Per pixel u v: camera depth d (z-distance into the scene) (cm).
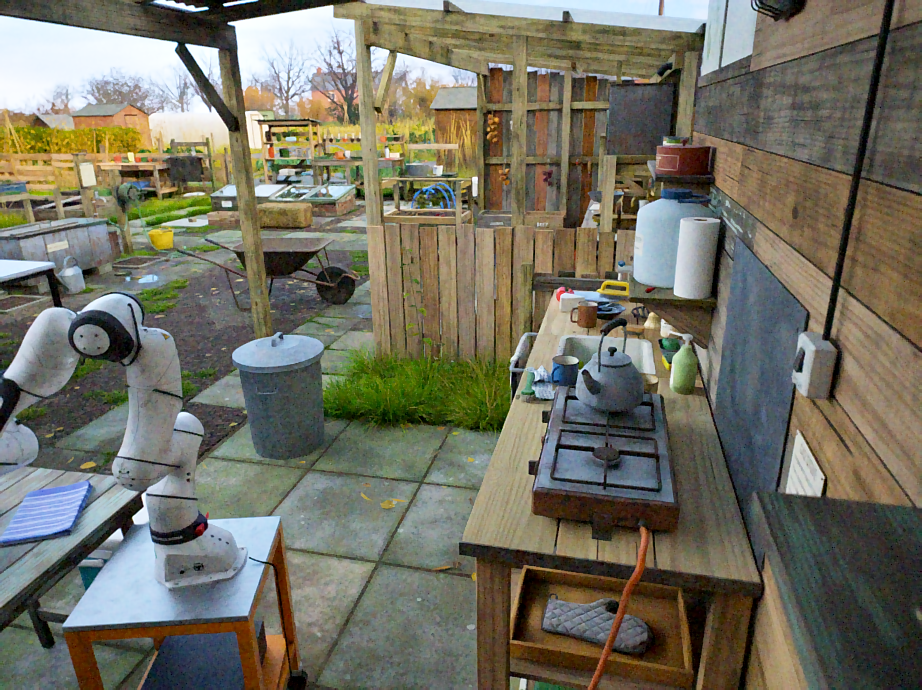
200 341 515.0
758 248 141.6
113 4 242.3
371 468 325.1
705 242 186.2
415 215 435.5
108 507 174.5
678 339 243.3
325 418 378.6
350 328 540.1
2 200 677.6
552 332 253.5
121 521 178.5
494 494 146.5
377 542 268.8
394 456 336.1
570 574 171.4
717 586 119.9
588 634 153.0
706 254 187.5
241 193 337.7
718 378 177.2
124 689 201.5
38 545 159.4
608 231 385.7
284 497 302.1
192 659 172.1
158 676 167.0
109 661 212.0
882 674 32.1
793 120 119.2
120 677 205.9
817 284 99.6
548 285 317.8
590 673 146.3
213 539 157.5
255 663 149.9
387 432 361.6
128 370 138.5
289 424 328.5
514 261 403.5
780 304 118.1
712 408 186.0
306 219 1029.8
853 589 37.8
